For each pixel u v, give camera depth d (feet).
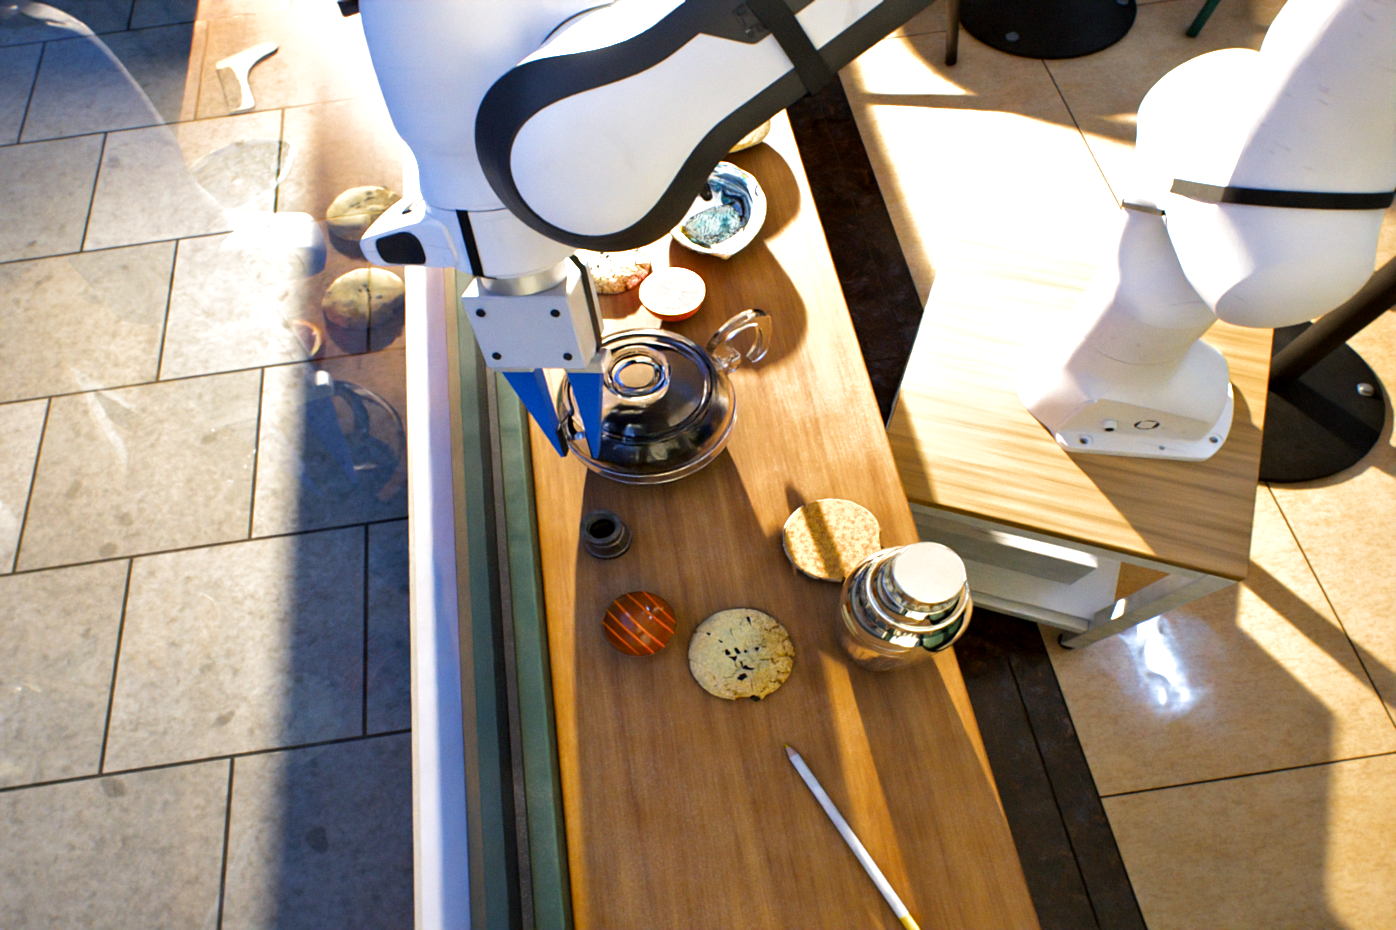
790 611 2.390
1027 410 2.973
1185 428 2.774
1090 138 5.636
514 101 1.112
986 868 2.076
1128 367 2.535
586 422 2.064
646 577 2.456
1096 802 3.820
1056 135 5.663
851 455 2.602
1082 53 5.961
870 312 5.089
